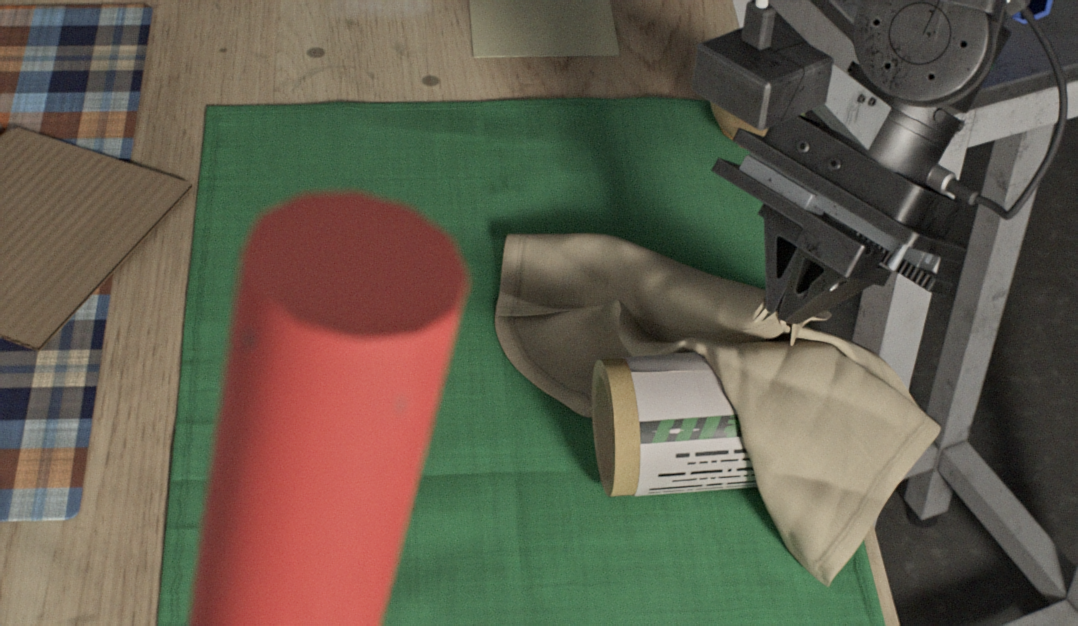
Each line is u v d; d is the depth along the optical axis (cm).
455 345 98.9
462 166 110.2
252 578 26.6
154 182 107.3
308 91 115.3
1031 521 194.4
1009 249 183.7
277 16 121.3
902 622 201.2
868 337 139.8
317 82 116.1
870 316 138.7
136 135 111.3
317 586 26.6
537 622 85.5
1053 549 191.7
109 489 90.4
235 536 26.5
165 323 99.3
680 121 114.5
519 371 97.6
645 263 99.1
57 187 106.5
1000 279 186.3
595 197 108.4
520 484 91.8
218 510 26.6
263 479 25.4
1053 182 260.2
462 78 117.1
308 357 23.7
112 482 90.8
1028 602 204.0
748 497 91.7
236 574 26.9
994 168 178.8
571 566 88.0
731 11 124.2
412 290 24.3
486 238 105.5
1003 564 207.9
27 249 102.4
